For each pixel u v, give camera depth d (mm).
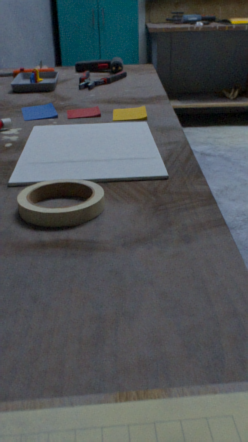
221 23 4038
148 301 383
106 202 568
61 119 956
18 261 446
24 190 562
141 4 4361
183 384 301
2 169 686
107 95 1174
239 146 3769
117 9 3965
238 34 4490
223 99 4351
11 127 907
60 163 686
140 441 258
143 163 677
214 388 293
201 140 3947
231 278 411
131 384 302
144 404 281
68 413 276
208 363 317
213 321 358
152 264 435
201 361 319
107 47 4097
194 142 3899
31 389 300
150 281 409
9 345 338
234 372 309
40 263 441
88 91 1229
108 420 271
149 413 275
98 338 343
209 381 303
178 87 4700
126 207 553
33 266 437
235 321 357
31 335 348
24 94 1212
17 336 347
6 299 390
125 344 336
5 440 260
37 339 344
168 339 340
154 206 554
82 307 378
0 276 422
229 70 4635
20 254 458
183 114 4809
